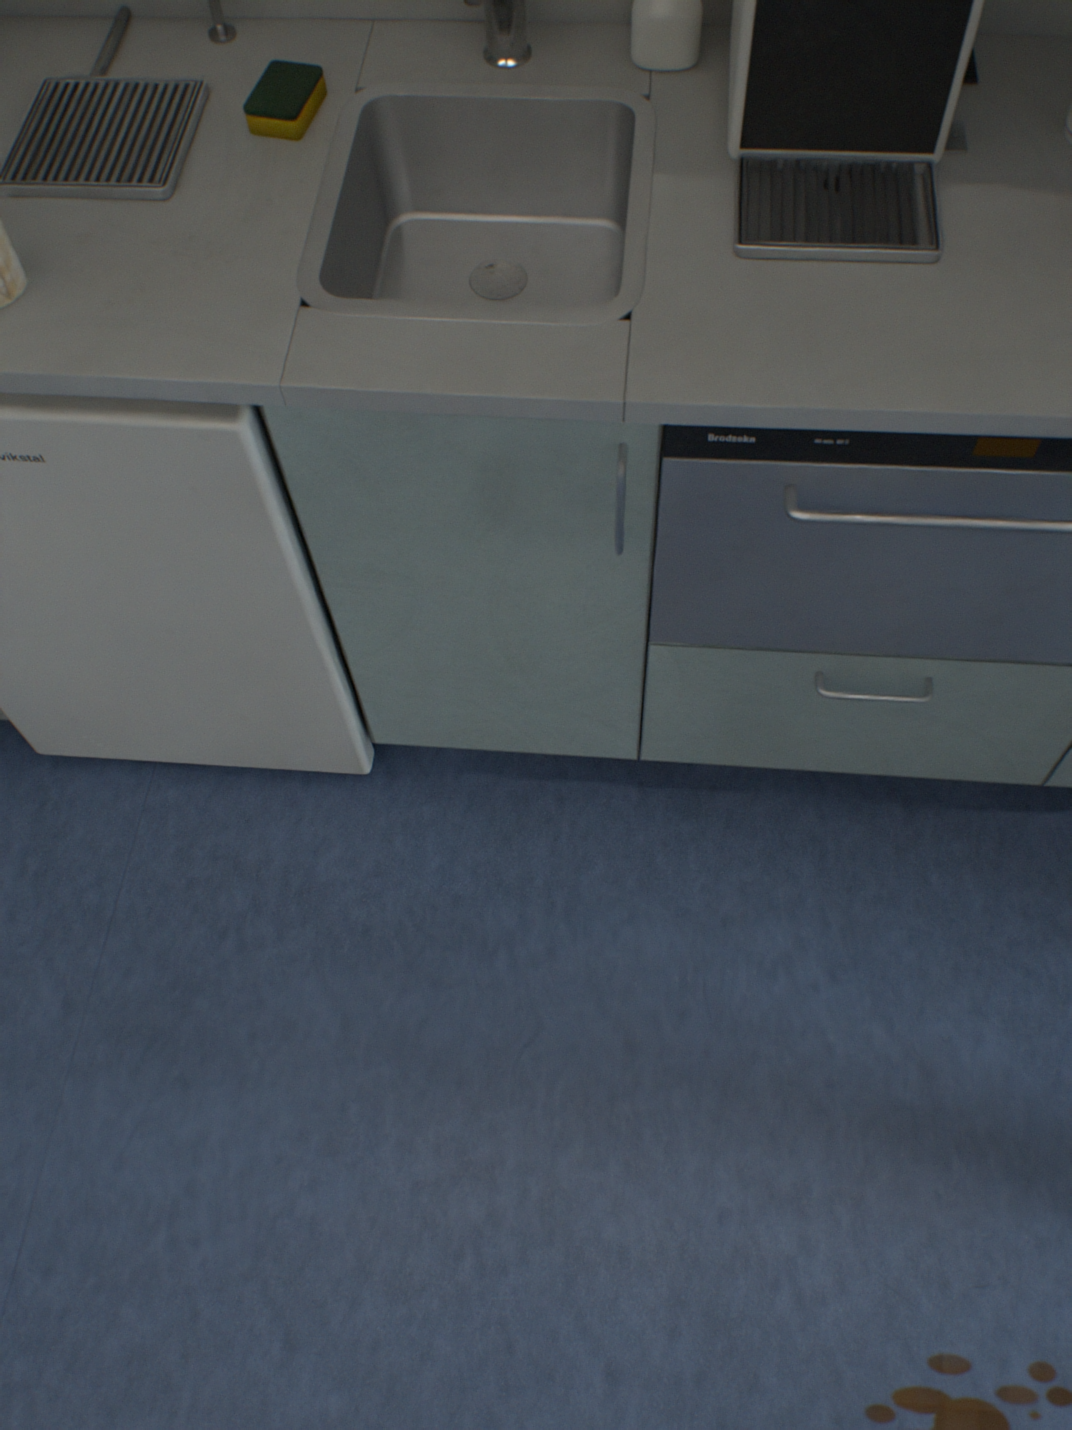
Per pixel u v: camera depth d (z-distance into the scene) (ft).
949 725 5.624
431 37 4.857
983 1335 5.205
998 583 4.664
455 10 4.866
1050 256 4.137
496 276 4.922
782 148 4.342
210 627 5.297
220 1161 5.661
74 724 6.222
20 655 5.660
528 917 6.178
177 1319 5.345
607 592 4.944
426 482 4.453
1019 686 5.290
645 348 4.001
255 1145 5.689
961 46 3.964
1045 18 4.675
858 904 6.154
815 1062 5.782
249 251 4.288
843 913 6.134
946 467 4.152
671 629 5.119
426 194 5.031
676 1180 5.549
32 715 6.176
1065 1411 5.054
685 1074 5.774
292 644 5.357
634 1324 5.273
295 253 4.275
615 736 5.998
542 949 6.093
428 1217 5.510
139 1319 5.350
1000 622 4.880
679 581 4.821
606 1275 5.370
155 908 6.277
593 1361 5.211
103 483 4.504
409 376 3.977
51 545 4.876
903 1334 5.219
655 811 6.442
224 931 6.203
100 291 4.214
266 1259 5.451
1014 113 4.510
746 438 4.096
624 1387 5.159
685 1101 5.714
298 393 4.000
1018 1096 5.679
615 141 4.753
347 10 4.903
